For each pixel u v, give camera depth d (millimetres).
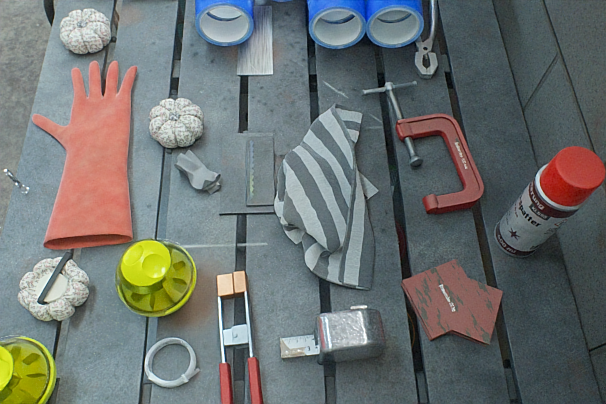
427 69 896
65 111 858
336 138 803
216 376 675
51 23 1040
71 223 727
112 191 756
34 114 846
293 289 729
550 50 897
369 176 813
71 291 681
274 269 742
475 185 788
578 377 683
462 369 685
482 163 827
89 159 779
